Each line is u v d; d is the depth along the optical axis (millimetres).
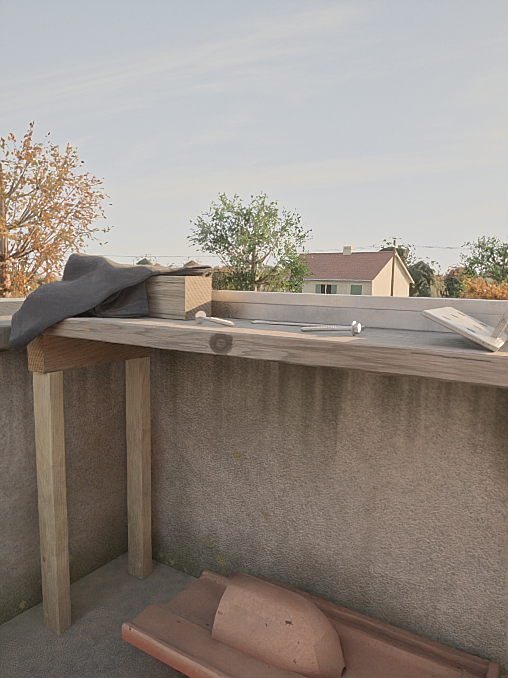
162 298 696
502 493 656
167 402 959
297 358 495
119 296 722
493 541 667
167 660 643
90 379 930
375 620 738
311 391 792
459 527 689
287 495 834
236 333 532
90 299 691
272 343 508
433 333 573
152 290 708
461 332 428
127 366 917
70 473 909
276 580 863
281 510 844
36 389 757
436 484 701
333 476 786
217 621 669
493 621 676
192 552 962
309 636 625
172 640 665
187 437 940
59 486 771
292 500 830
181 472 957
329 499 793
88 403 931
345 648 678
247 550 890
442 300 584
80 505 934
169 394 954
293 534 835
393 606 752
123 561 1011
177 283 674
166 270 704
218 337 544
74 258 764
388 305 617
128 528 959
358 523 770
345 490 777
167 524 991
